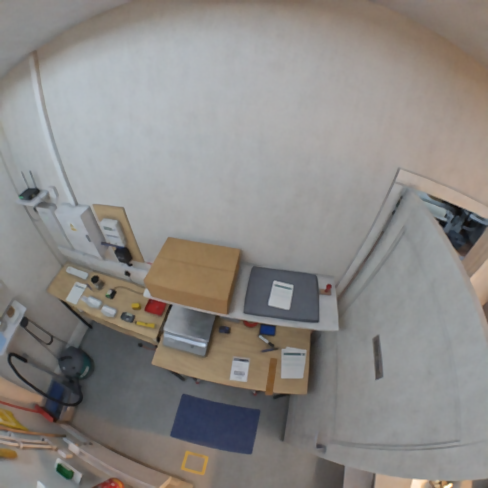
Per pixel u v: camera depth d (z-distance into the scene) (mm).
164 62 558
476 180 528
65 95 649
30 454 369
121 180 963
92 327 2140
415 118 501
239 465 1212
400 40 335
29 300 1282
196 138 760
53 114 720
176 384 1805
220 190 908
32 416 845
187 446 1332
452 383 270
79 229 1156
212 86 610
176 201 995
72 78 590
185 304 976
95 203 1116
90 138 811
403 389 455
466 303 318
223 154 789
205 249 1063
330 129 635
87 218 1137
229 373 1192
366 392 660
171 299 973
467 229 3610
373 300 860
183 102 664
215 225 1055
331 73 501
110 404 1522
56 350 1563
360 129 603
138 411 1532
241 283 1099
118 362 1888
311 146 696
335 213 867
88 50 503
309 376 1432
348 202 815
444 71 331
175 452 1269
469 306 305
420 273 562
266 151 748
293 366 1224
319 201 846
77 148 858
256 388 1122
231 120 689
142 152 836
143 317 1441
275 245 1069
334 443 677
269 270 1141
